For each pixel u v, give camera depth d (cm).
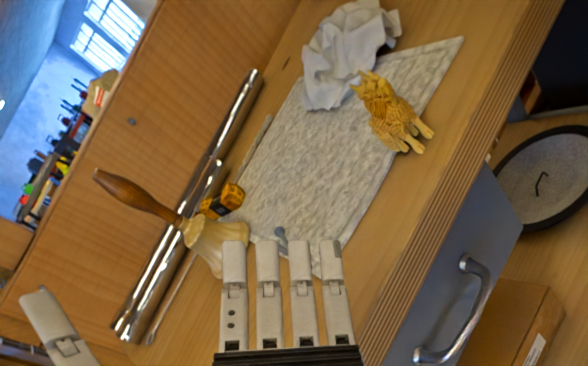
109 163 63.5
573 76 107.3
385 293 31.2
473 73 33.0
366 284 32.3
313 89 47.8
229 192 52.5
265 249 24.1
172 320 56.9
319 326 34.3
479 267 39.4
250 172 56.6
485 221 41.6
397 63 40.9
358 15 41.5
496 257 45.0
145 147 65.9
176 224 45.6
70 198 61.7
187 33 65.0
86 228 64.1
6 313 61.0
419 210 31.4
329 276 24.4
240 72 71.7
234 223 49.9
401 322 33.4
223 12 67.4
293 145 50.4
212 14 66.5
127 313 60.8
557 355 82.7
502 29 32.6
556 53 103.2
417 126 33.1
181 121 68.1
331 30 45.0
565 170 96.5
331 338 22.2
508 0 33.4
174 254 61.0
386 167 35.6
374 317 31.2
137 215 68.0
